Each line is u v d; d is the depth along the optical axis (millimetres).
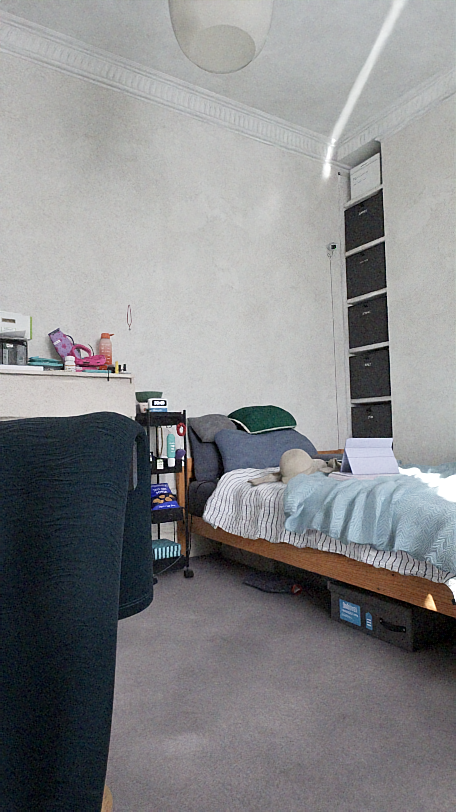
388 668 1708
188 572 2806
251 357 3667
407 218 3654
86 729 434
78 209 3050
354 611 2045
